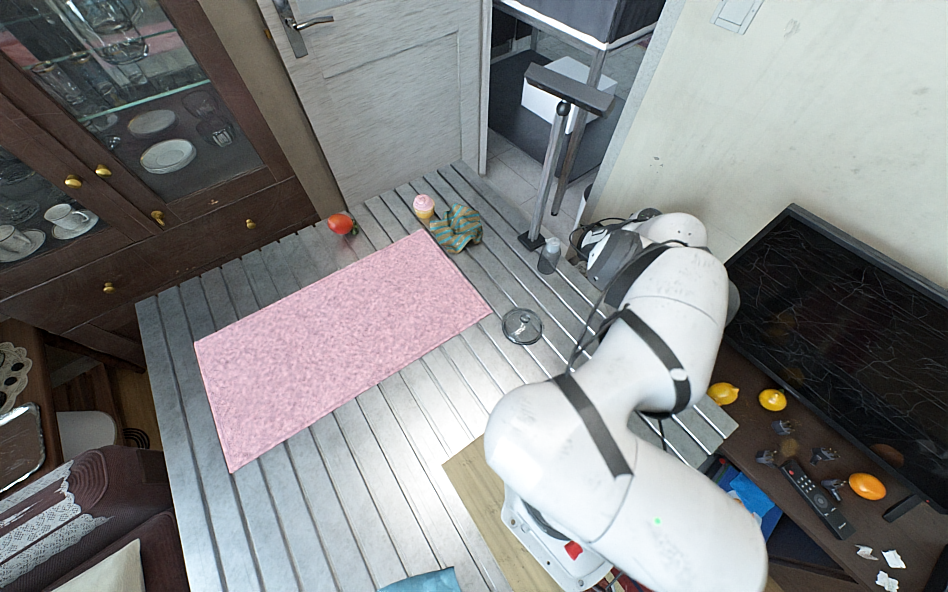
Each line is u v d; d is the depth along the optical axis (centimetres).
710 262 37.9
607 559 29.0
